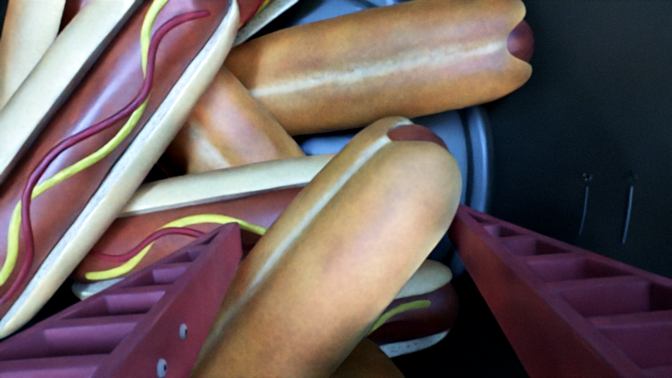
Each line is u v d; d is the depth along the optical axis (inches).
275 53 8.47
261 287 5.67
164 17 6.47
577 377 2.84
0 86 6.84
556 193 7.92
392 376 6.13
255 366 5.45
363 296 5.25
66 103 6.40
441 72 7.52
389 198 5.13
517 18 7.19
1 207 6.14
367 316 5.37
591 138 7.07
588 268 3.98
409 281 7.81
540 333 3.37
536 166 8.57
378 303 5.35
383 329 7.86
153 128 6.73
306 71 8.25
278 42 8.50
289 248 5.65
